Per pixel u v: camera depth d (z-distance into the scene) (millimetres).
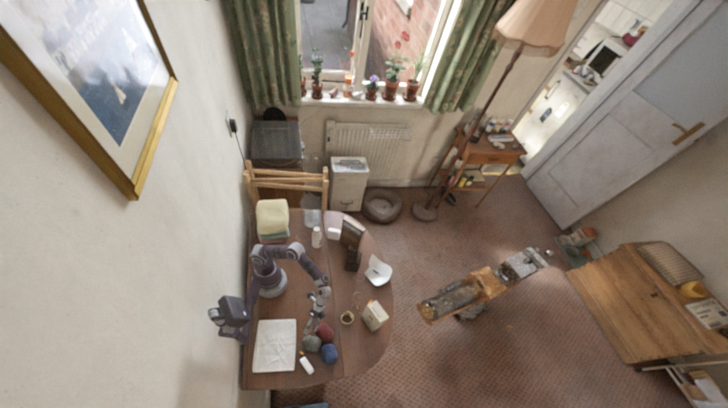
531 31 1186
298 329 1061
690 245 1821
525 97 1988
